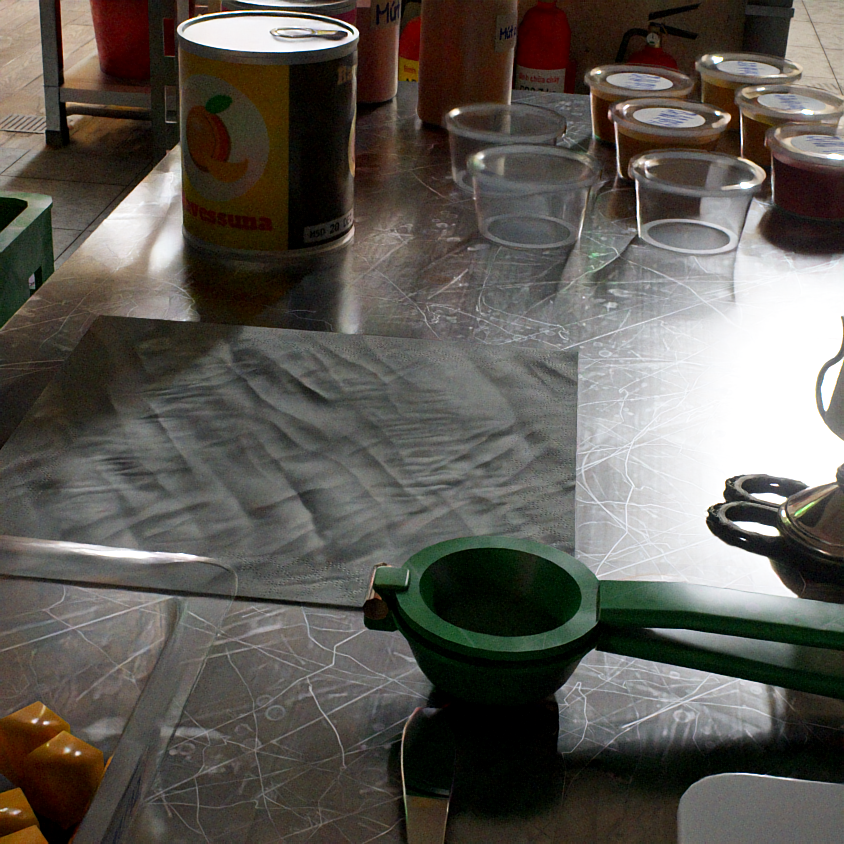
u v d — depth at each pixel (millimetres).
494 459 672
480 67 1096
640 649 509
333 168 866
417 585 517
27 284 1126
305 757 490
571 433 697
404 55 3299
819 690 510
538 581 536
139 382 725
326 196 869
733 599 513
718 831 441
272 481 646
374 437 686
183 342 767
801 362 779
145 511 620
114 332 775
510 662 491
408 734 493
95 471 648
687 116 1030
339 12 957
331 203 874
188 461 659
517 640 492
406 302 827
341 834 460
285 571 585
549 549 542
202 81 837
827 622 506
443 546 540
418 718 505
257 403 711
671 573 597
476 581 539
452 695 510
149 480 643
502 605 538
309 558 594
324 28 882
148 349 758
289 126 839
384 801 473
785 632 502
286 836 458
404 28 3307
